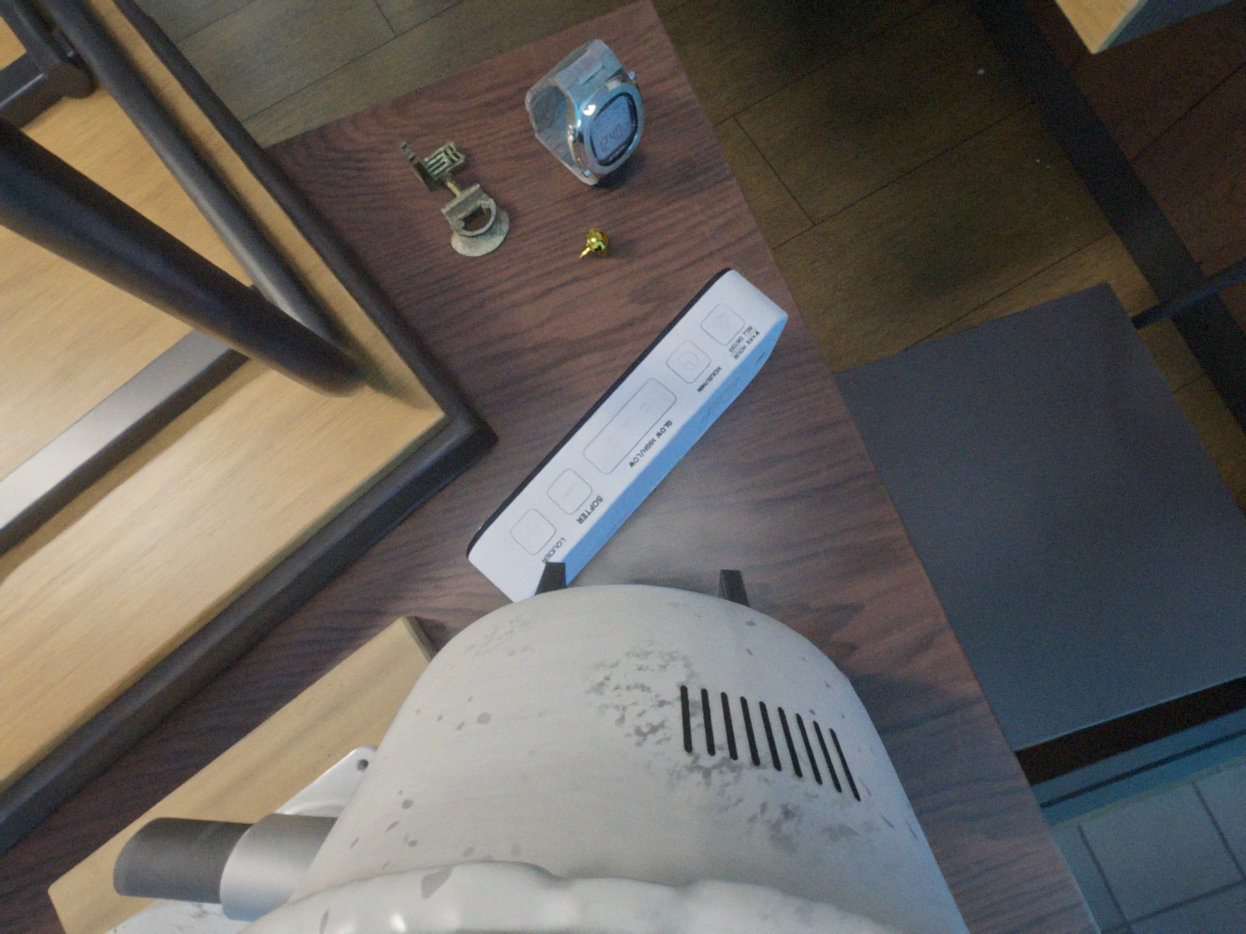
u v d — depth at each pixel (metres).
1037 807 0.228
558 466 0.199
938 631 0.243
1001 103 1.109
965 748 0.234
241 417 0.242
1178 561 0.504
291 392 0.242
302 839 0.065
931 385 0.554
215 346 0.236
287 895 0.061
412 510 0.272
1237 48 0.777
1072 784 0.789
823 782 0.055
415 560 0.269
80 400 0.251
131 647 0.227
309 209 0.284
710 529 0.260
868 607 0.247
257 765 0.245
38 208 0.097
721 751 0.054
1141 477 0.521
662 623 0.072
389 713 0.245
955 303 1.040
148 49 0.287
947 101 1.120
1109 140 0.988
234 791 0.244
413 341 0.263
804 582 0.252
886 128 1.120
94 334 0.257
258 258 0.235
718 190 0.293
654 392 0.201
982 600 0.512
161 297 0.125
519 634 0.073
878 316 1.048
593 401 0.277
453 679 0.070
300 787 0.242
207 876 0.063
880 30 1.165
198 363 0.235
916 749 0.235
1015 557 0.517
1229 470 0.943
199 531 0.234
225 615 0.237
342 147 0.319
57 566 0.236
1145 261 1.005
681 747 0.054
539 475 0.199
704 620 0.074
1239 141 0.812
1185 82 0.849
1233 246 0.866
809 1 1.193
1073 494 0.523
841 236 1.085
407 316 0.295
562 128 0.305
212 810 0.243
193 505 0.236
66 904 0.241
